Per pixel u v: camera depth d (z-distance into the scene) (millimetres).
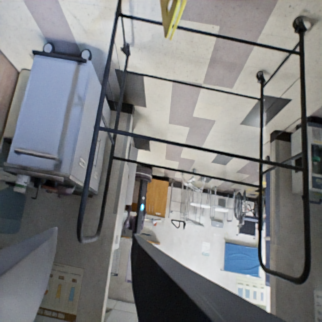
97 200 2458
